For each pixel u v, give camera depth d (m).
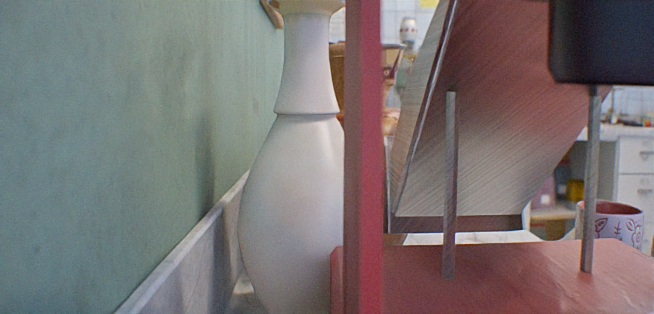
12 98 0.167
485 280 0.320
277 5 0.445
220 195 0.569
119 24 0.269
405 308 0.279
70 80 0.212
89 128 0.233
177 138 0.391
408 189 0.433
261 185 0.432
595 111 0.318
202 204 0.478
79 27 0.220
